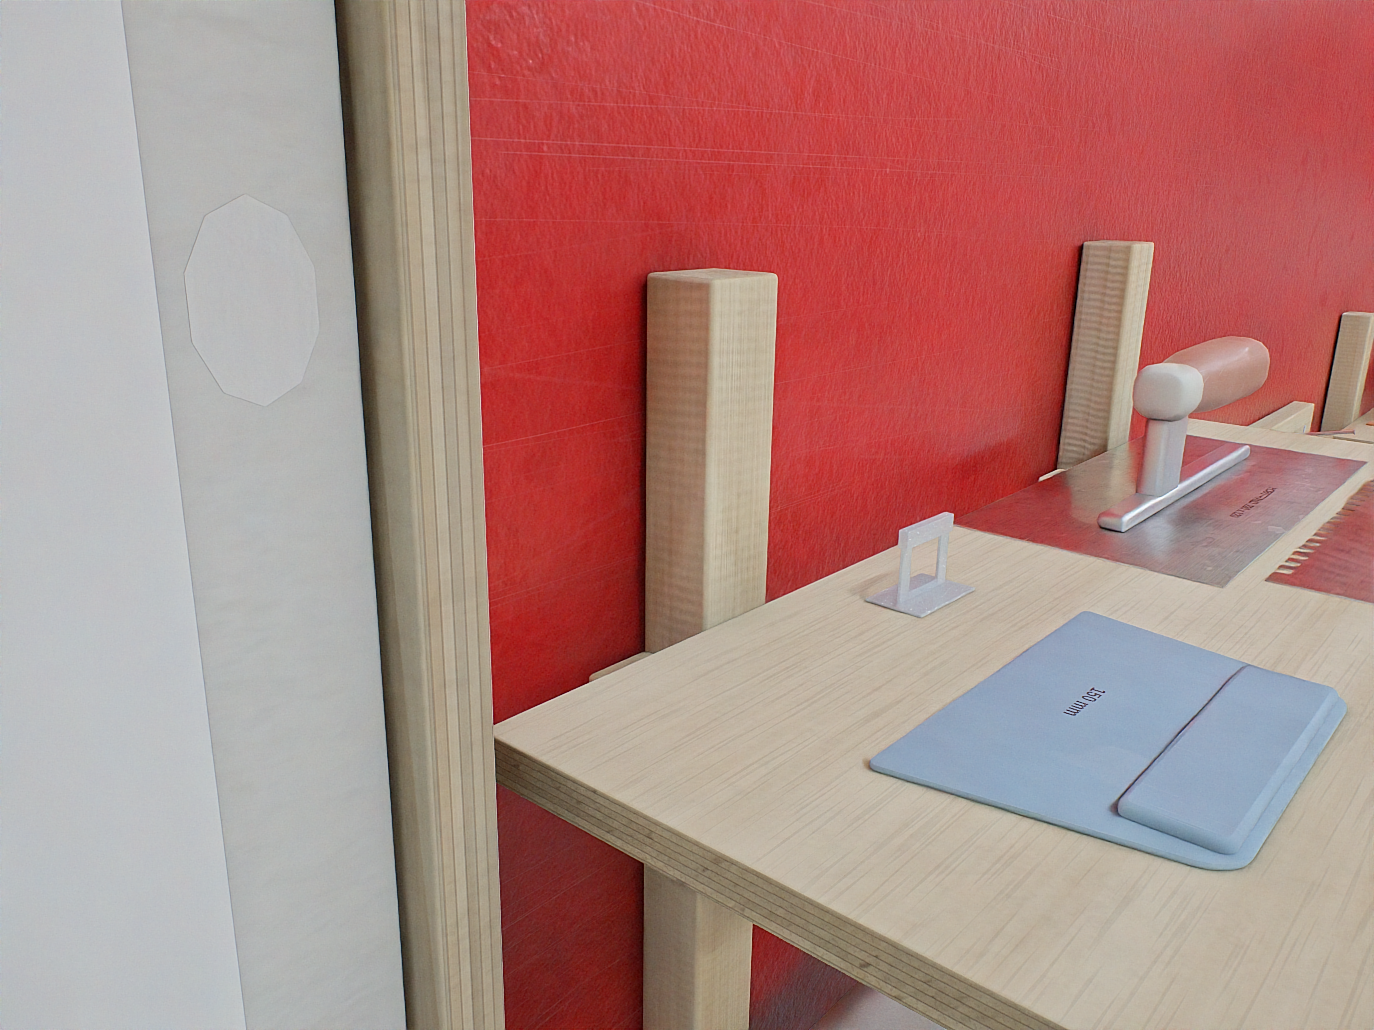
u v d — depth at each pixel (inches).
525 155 12.67
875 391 19.68
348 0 8.54
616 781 11.18
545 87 12.69
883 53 17.74
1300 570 17.68
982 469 23.75
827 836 10.30
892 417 20.33
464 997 11.08
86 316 7.52
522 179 12.71
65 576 7.76
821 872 9.76
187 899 9.00
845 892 9.49
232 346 8.36
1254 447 26.14
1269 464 24.53
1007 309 23.10
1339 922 9.21
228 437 8.49
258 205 8.29
